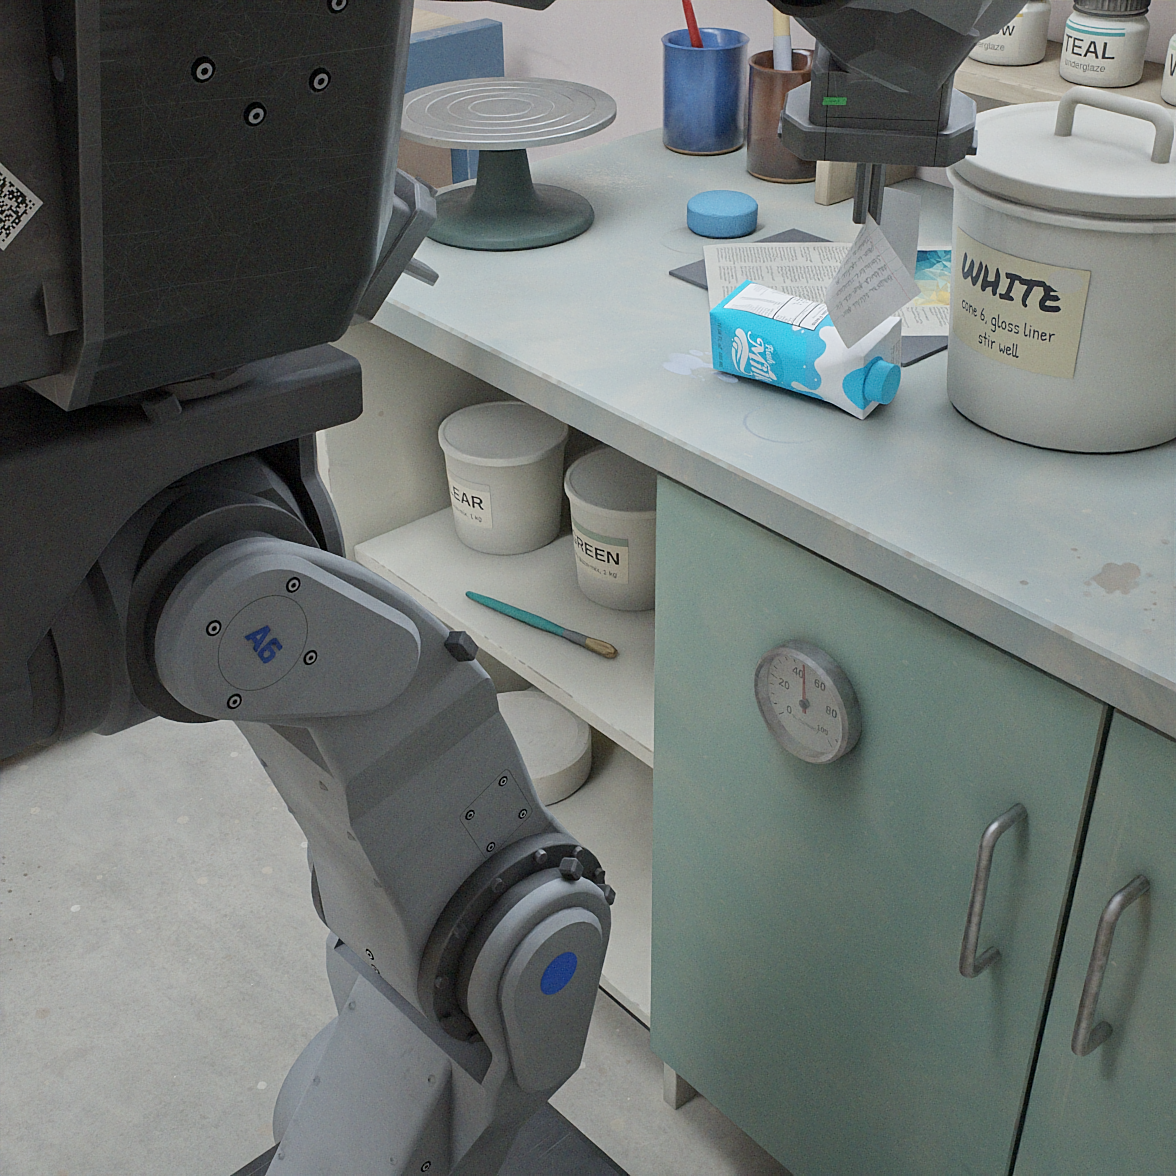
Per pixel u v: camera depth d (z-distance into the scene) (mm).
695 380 1208
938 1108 1188
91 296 548
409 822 862
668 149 1712
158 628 669
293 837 1930
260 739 863
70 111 509
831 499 1046
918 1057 1184
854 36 578
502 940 904
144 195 540
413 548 1701
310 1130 1044
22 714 653
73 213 531
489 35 1957
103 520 634
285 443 741
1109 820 946
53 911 1827
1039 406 1082
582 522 1553
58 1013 1694
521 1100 985
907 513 1029
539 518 1670
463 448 1632
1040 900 1019
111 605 662
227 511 685
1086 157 1046
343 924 975
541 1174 1287
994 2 626
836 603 1067
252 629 682
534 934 914
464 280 1394
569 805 1806
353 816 822
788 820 1202
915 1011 1166
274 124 560
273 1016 1685
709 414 1158
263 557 676
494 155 1468
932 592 981
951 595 969
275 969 1744
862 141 963
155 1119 1573
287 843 1921
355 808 815
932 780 1057
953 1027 1138
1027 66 1361
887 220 1054
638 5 1852
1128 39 1274
